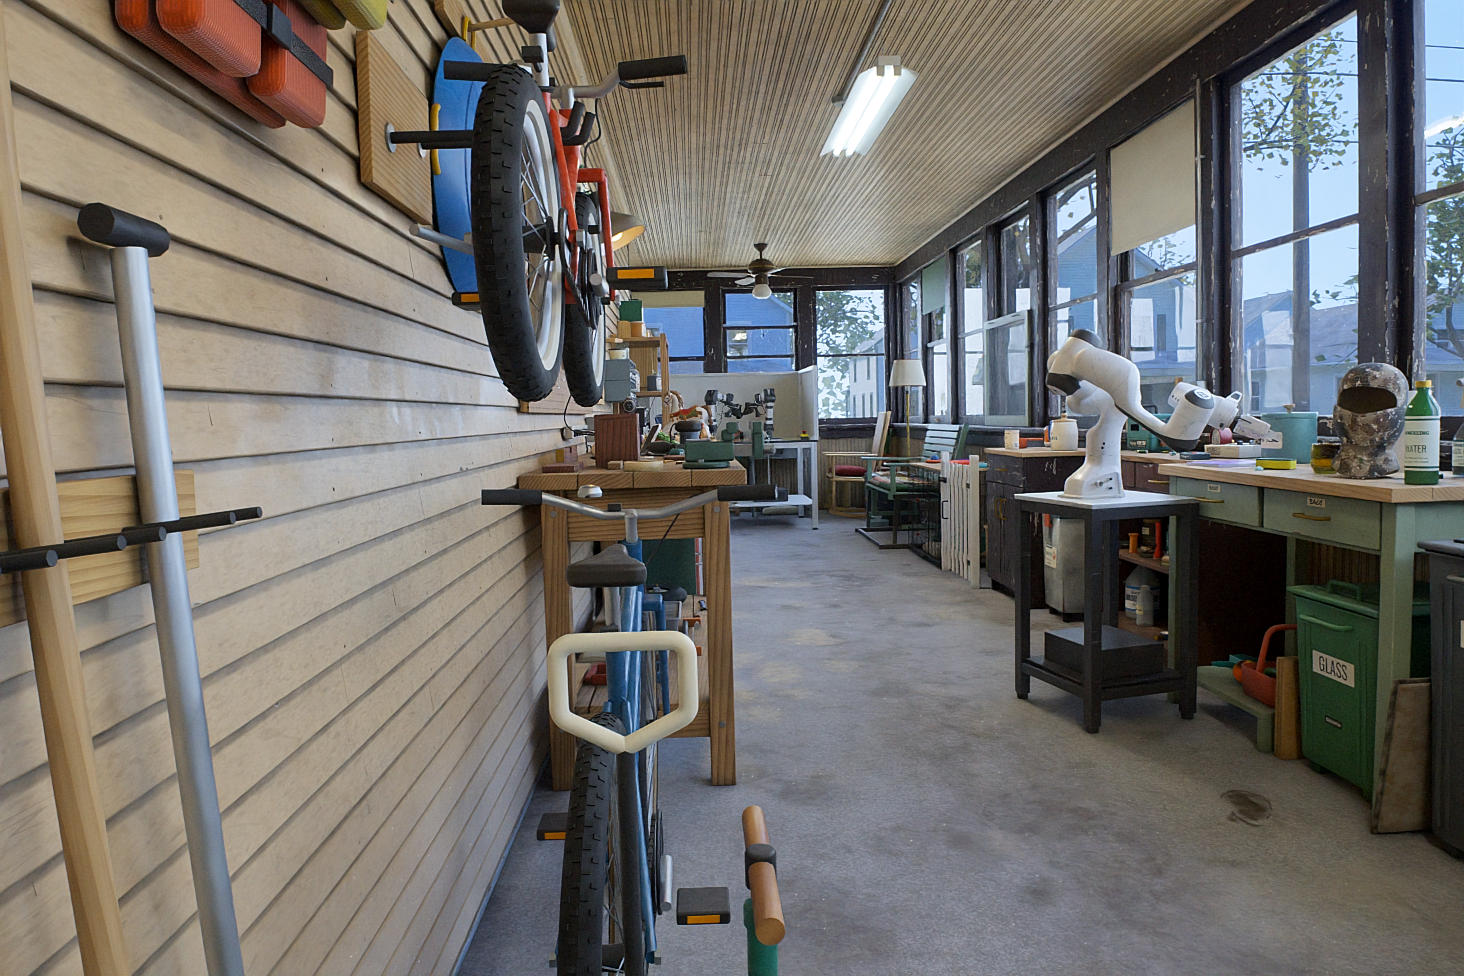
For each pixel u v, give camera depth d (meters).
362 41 1.363
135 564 0.757
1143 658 3.143
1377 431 2.396
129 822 0.782
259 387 1.041
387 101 1.448
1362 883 2.008
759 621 4.846
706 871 2.183
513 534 2.499
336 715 1.237
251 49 0.871
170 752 0.843
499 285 1.023
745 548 7.525
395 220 1.550
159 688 0.828
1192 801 2.478
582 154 4.402
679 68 1.641
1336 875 2.049
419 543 1.651
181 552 0.771
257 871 1.007
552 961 1.258
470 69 1.633
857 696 3.515
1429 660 2.336
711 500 1.958
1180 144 4.245
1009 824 2.382
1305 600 2.615
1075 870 2.129
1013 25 3.887
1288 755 2.736
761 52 4.137
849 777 2.730
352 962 1.256
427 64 1.758
